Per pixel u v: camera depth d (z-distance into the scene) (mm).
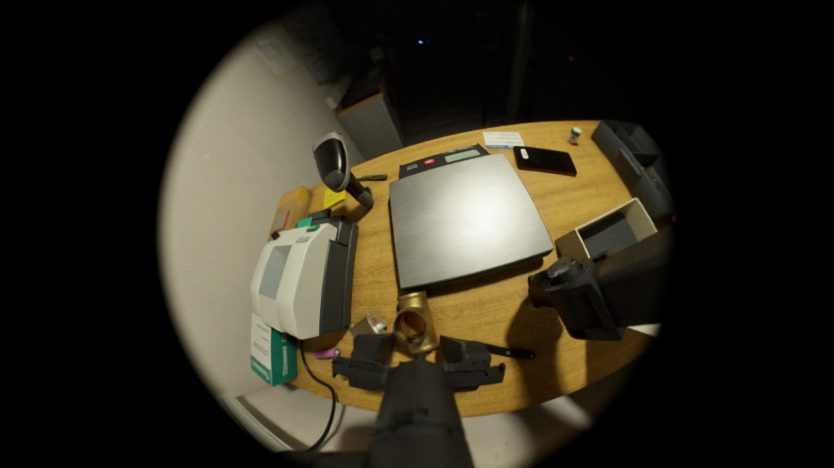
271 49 337
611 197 198
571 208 224
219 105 213
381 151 1404
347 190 262
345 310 249
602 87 1374
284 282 170
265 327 225
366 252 308
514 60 820
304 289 174
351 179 255
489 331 201
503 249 199
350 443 134
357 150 1297
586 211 212
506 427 138
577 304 90
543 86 1679
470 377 107
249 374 216
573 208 223
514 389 153
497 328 199
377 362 115
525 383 151
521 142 308
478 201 234
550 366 149
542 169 261
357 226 321
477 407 156
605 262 79
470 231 221
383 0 2455
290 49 450
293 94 544
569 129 284
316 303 189
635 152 171
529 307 196
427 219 247
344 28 994
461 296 233
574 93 1463
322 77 773
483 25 1029
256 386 215
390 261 287
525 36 580
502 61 876
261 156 409
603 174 219
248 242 347
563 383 130
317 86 740
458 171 265
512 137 320
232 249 290
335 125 963
